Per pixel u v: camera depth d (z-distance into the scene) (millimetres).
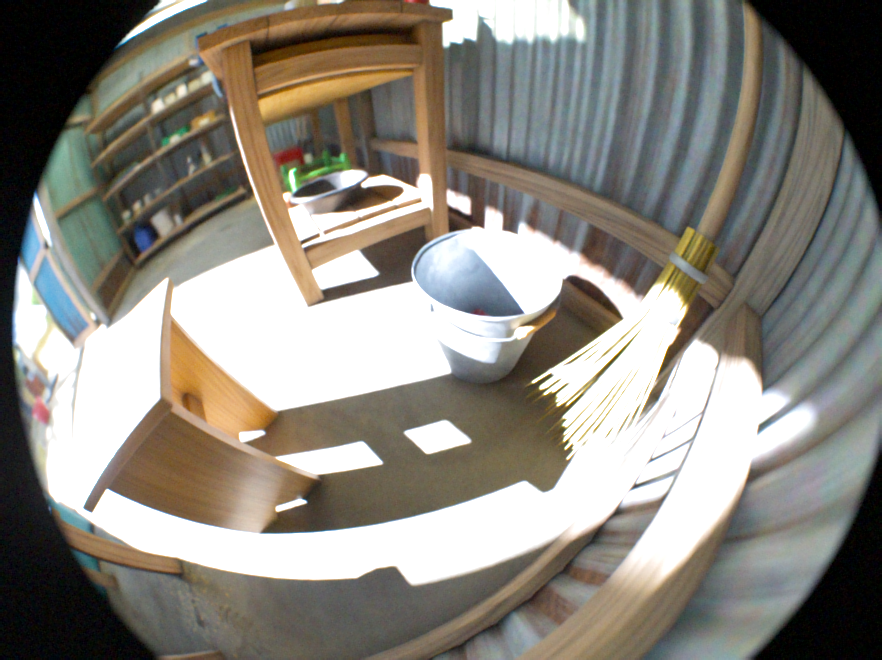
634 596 88
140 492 111
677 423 422
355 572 329
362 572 330
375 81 615
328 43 339
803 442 64
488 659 144
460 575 337
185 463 177
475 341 445
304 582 295
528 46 390
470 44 488
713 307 395
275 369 628
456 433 528
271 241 1155
